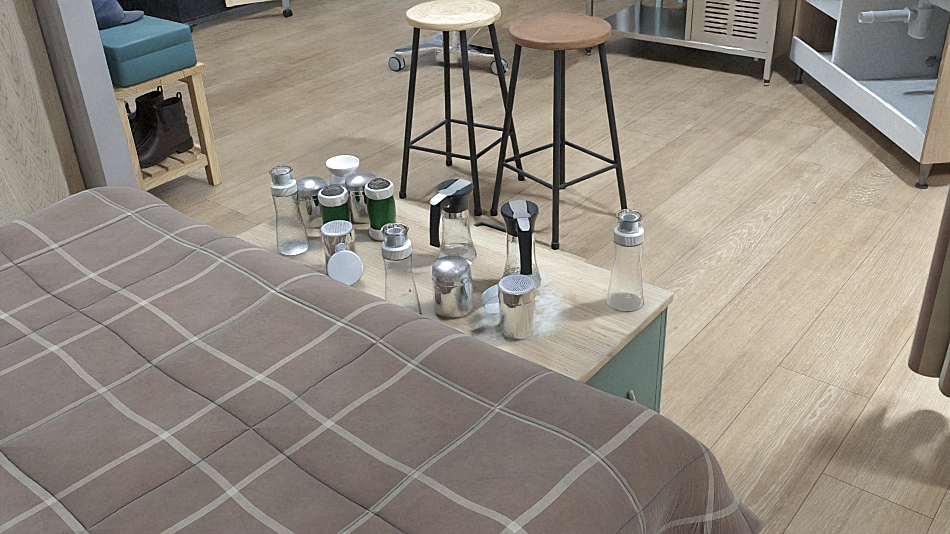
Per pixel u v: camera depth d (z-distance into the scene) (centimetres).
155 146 320.2
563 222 299.6
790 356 230.8
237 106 411.4
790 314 247.2
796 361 228.8
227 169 349.8
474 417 126.5
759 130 360.4
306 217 203.8
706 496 125.7
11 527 112.3
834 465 196.2
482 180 330.8
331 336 144.9
